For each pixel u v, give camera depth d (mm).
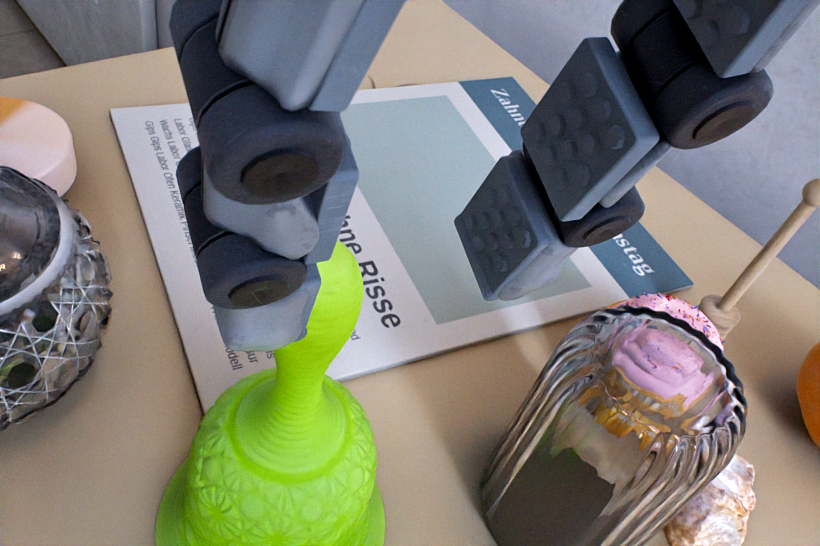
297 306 98
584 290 391
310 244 83
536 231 111
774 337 402
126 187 378
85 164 383
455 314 359
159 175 383
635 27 90
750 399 367
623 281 402
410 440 310
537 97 525
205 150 64
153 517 266
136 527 263
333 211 79
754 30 74
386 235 388
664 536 305
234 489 212
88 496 267
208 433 222
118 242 351
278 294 91
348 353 329
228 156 62
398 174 426
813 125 450
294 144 63
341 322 173
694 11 81
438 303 362
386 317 349
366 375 328
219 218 83
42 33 1690
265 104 62
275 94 61
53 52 1662
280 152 63
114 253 346
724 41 79
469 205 127
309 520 215
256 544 217
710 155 509
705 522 293
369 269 368
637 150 90
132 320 323
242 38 59
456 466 306
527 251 113
